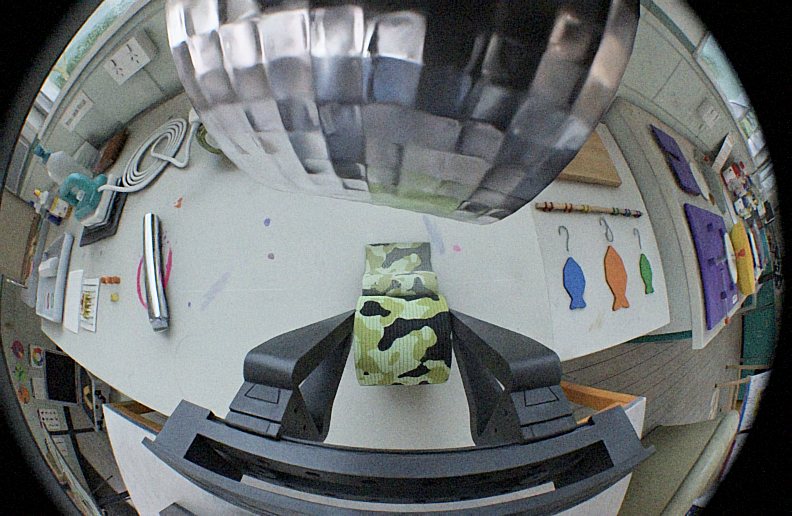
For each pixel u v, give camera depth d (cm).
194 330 18.2
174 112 28.9
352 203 20.3
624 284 25.5
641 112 29.4
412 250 18.7
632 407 16.6
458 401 15.7
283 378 6.8
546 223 29.3
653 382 72.0
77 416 78.5
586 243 28.1
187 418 5.3
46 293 22.3
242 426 5.5
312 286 18.7
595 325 25.0
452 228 19.2
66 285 21.9
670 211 24.9
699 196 22.5
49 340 80.7
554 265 27.7
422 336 11.9
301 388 10.1
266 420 5.8
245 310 18.5
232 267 19.6
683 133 27.2
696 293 18.5
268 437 5.4
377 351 11.8
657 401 67.3
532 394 6.0
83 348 18.2
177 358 17.6
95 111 23.1
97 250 22.5
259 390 6.7
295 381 7.0
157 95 30.3
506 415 6.2
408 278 16.1
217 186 22.2
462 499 5.5
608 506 11.8
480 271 18.1
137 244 21.5
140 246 21.4
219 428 5.3
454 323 12.3
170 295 19.3
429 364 11.7
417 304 13.1
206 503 16.5
